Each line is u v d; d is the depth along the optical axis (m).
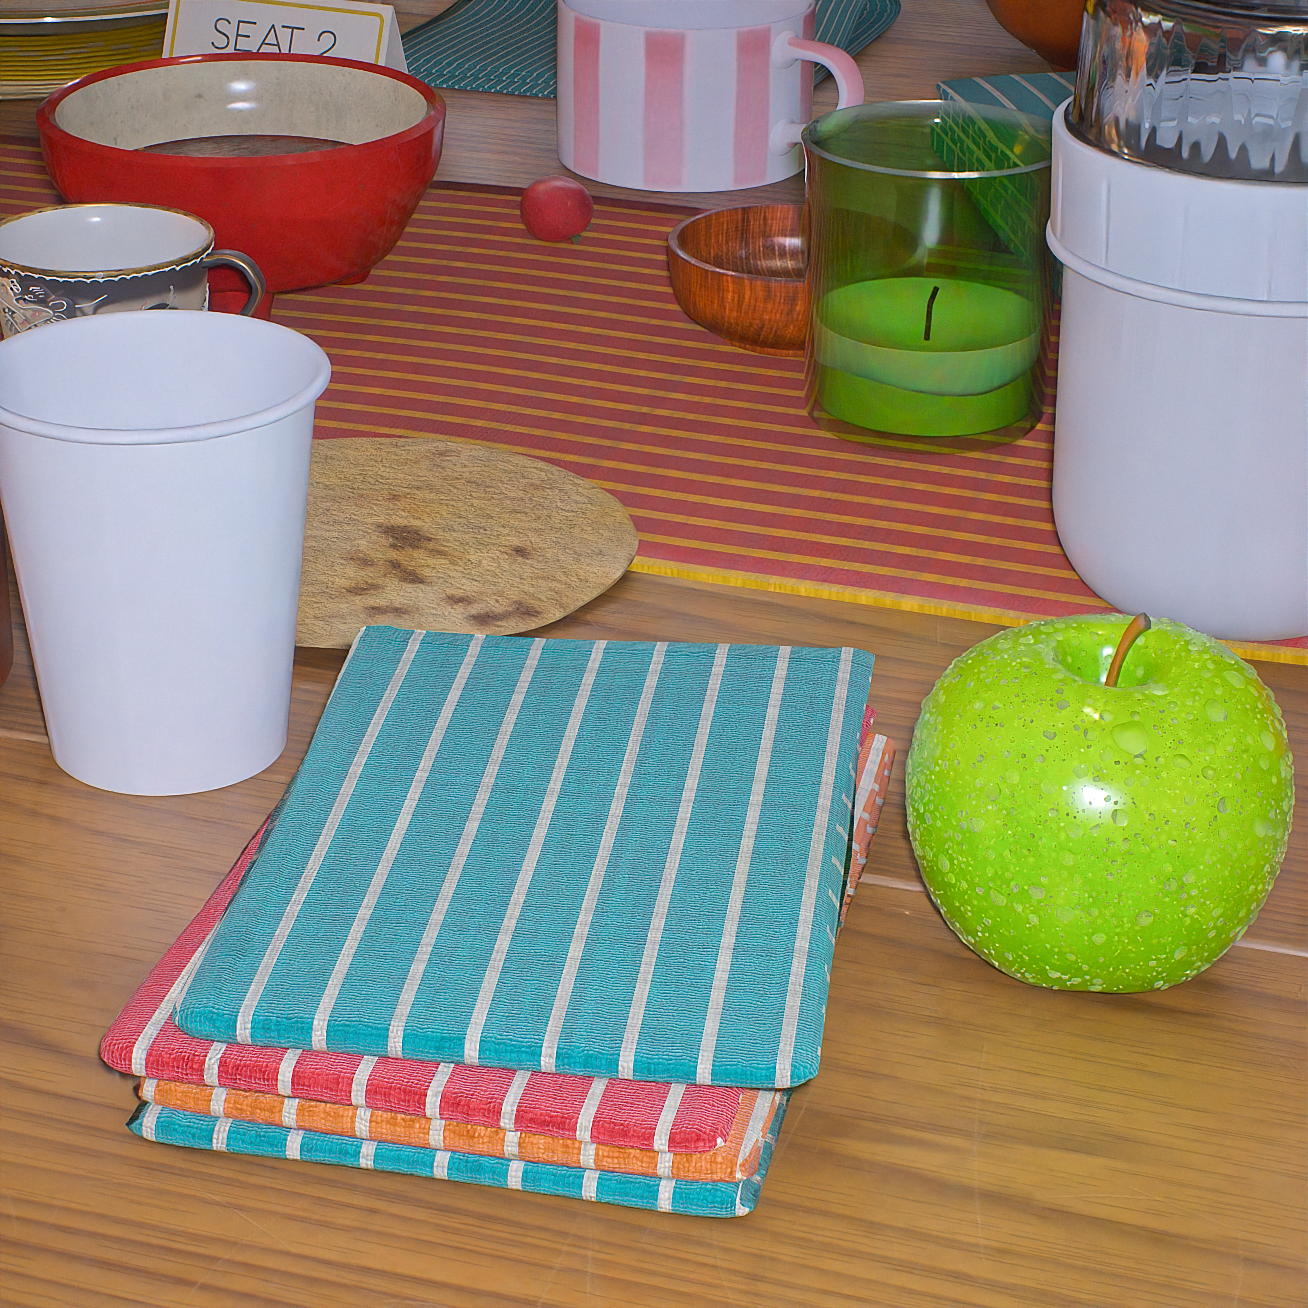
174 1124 0.594
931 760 0.638
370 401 0.946
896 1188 0.588
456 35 1.320
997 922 0.633
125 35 1.314
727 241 1.024
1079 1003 0.648
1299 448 0.760
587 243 1.084
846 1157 0.597
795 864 0.635
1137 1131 0.606
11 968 0.655
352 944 0.604
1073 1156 0.598
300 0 1.187
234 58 1.059
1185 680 0.632
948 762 0.633
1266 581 0.775
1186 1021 0.642
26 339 0.727
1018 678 0.632
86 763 0.724
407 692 0.704
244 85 1.061
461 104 1.247
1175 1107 0.614
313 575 0.820
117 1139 0.599
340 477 0.885
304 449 0.708
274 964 0.597
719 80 1.129
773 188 1.152
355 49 1.180
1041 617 0.812
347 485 0.879
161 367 0.746
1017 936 0.632
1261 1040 0.636
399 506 0.865
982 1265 0.567
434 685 0.708
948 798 0.632
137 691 0.709
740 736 0.686
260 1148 0.591
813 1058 0.574
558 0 1.157
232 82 1.061
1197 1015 0.644
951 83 1.171
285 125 1.063
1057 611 0.815
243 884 0.628
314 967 0.596
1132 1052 0.631
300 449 0.705
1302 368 0.751
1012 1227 0.578
